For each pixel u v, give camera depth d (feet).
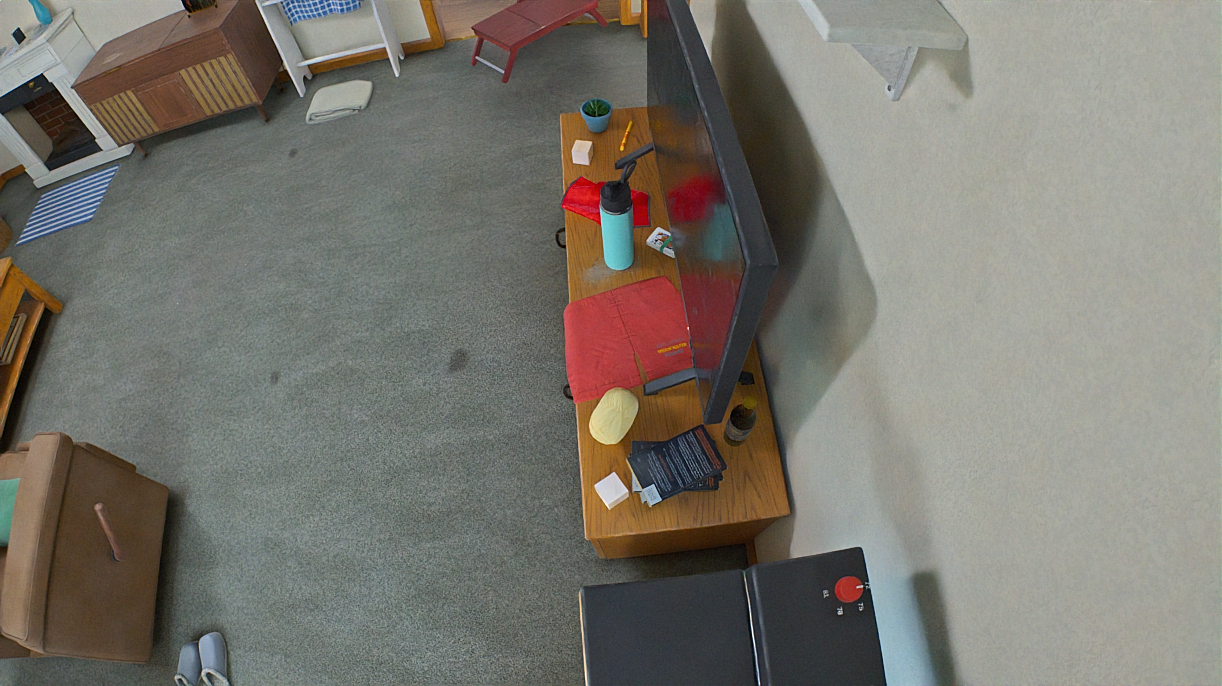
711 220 2.831
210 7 7.577
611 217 4.168
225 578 5.238
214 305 7.120
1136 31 0.787
